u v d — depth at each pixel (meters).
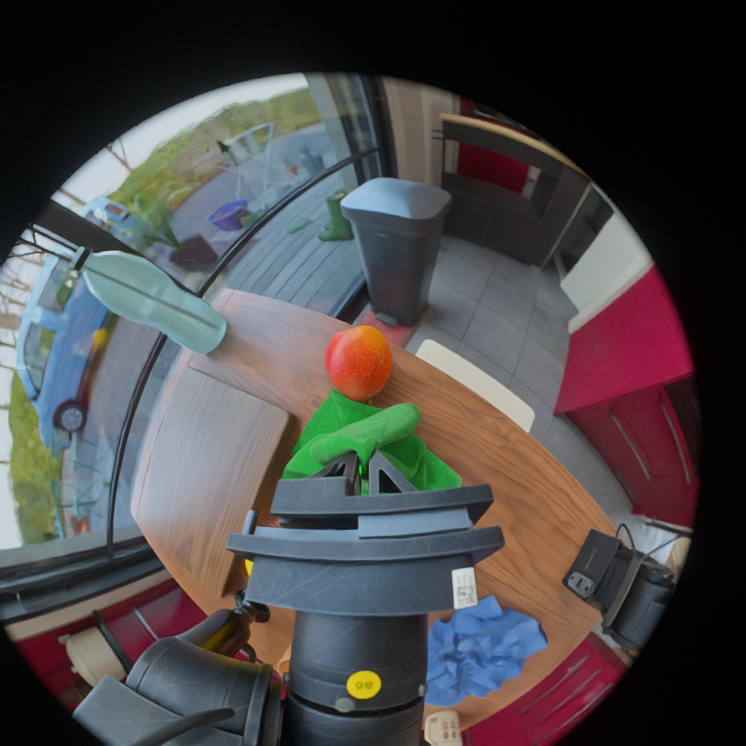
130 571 0.585
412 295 0.709
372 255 0.587
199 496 0.287
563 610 0.146
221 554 0.273
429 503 0.069
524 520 0.192
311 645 0.052
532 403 0.783
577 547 0.157
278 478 0.279
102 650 0.261
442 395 0.230
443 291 0.918
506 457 0.205
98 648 0.253
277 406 0.258
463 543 0.056
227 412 0.277
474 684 0.155
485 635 0.163
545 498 0.185
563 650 0.120
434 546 0.058
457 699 0.160
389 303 0.846
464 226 0.727
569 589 0.136
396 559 0.060
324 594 0.060
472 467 0.217
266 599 0.061
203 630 0.177
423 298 0.791
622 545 0.083
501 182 0.455
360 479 0.127
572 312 0.650
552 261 0.651
